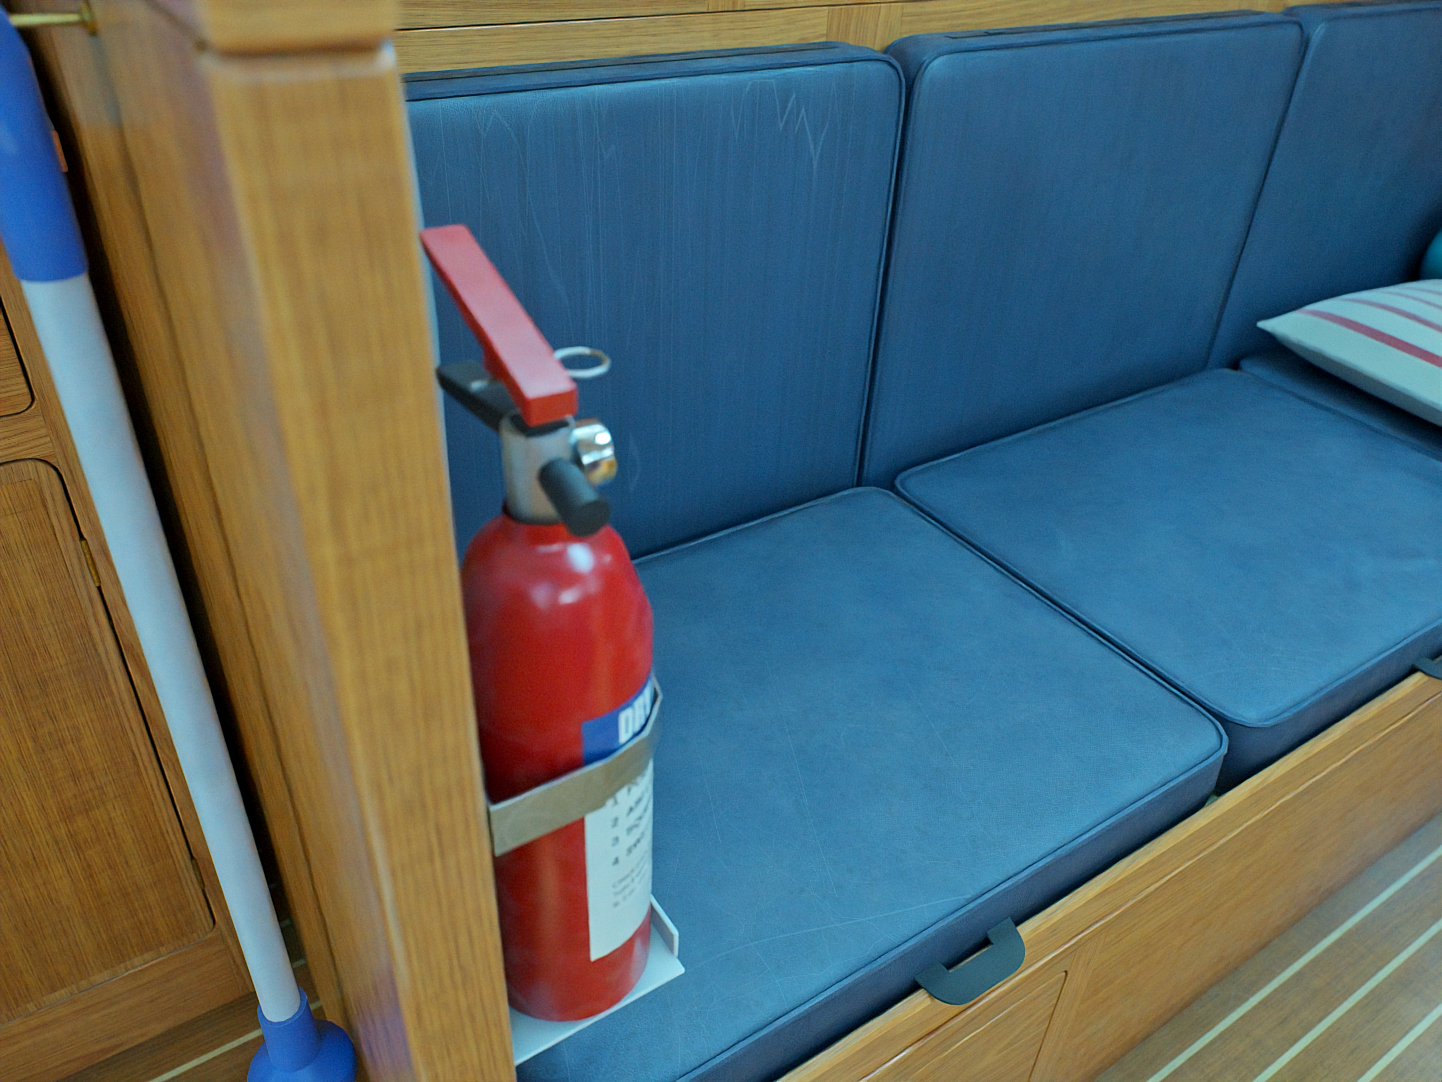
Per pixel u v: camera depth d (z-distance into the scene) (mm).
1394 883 1297
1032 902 789
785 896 730
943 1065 805
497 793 445
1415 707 1059
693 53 927
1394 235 1639
